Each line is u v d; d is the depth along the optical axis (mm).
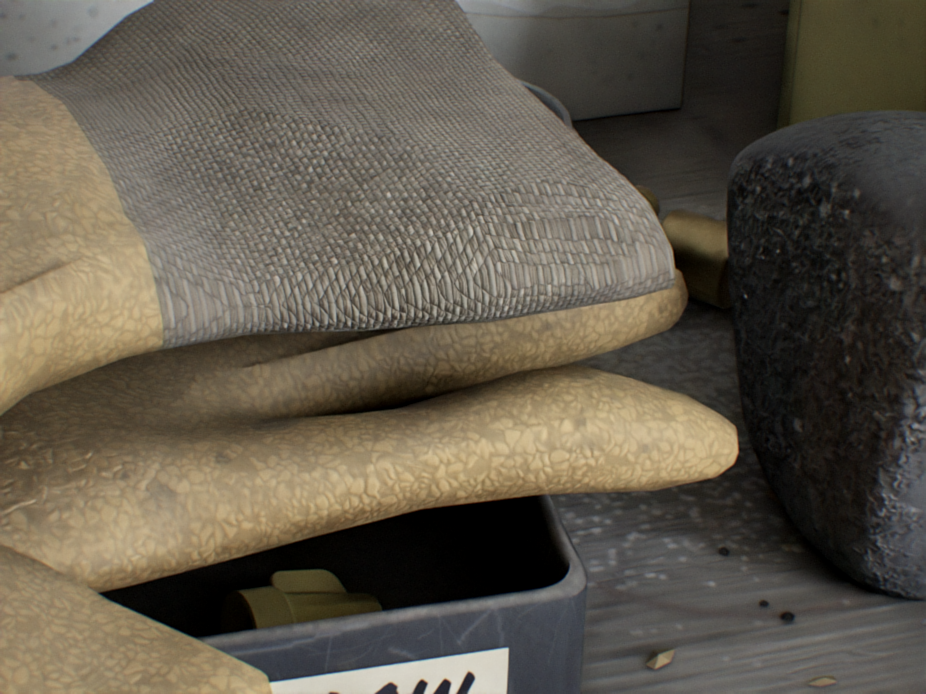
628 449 383
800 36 524
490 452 376
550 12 550
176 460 371
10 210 367
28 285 354
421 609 369
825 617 422
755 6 620
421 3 440
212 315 374
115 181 382
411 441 376
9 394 351
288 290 377
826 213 416
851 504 416
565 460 380
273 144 400
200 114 406
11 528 357
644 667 410
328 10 434
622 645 414
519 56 554
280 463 373
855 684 407
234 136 402
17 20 516
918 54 492
